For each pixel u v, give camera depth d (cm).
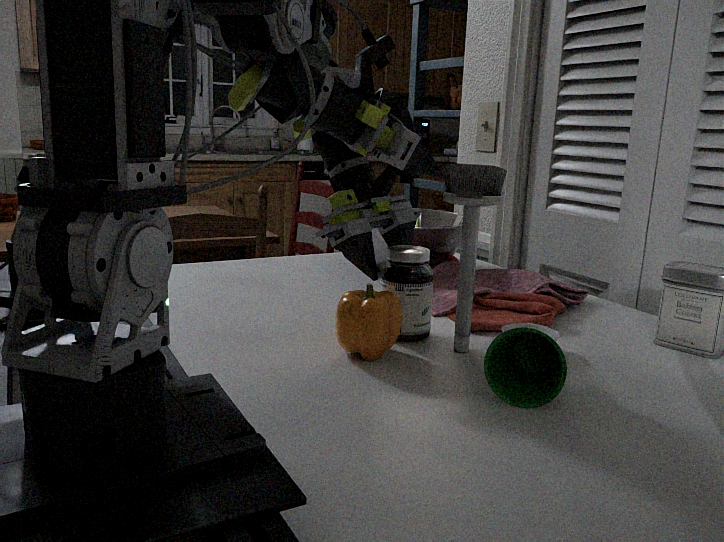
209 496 40.4
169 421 48.1
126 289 40.3
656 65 109.5
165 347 68.0
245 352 78.6
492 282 110.4
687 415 65.4
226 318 91.7
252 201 437.0
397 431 59.7
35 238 39.4
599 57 120.4
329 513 46.8
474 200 75.1
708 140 103.0
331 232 79.9
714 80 101.8
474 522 46.4
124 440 41.6
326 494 49.2
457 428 60.7
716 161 101.8
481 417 63.2
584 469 54.2
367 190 84.5
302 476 51.5
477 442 58.2
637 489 51.4
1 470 40.7
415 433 59.5
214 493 40.8
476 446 57.4
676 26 106.1
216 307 96.9
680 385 73.2
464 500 49.0
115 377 40.2
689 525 46.9
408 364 76.6
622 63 117.9
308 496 48.8
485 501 49.0
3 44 399.0
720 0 100.1
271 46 59.0
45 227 39.4
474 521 46.5
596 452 57.2
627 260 117.9
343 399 66.2
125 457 41.8
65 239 38.8
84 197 38.4
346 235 80.5
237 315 93.3
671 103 107.5
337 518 46.2
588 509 48.5
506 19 139.5
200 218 167.2
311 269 124.2
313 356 78.1
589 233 125.4
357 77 71.1
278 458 54.2
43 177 41.8
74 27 39.3
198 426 47.5
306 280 115.4
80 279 38.8
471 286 79.1
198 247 208.4
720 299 80.7
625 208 117.4
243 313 94.4
